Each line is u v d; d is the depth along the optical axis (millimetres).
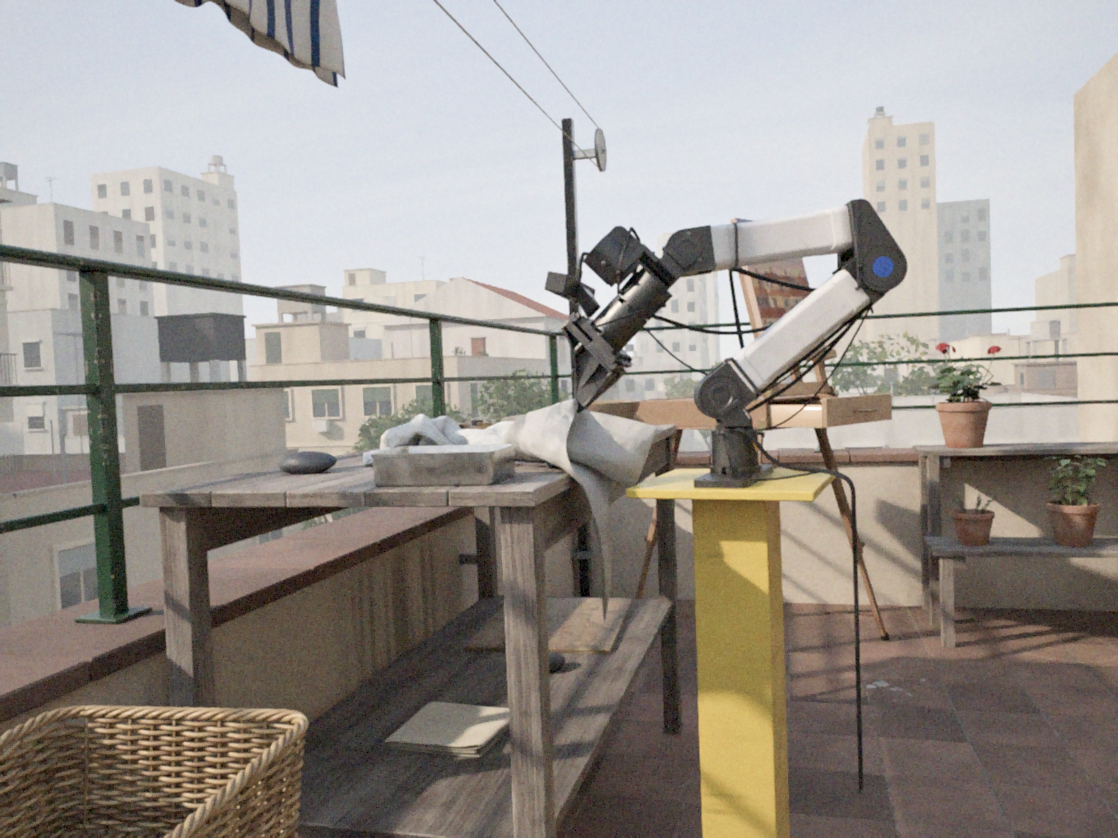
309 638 1547
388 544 1809
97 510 1208
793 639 2807
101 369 1213
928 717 2144
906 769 1872
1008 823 1640
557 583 3128
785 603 3232
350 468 1306
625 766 1940
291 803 762
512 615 1004
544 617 1023
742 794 1167
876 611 2725
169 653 1126
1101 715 2115
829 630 2888
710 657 1175
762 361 1164
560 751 1281
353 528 1936
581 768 1222
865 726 2105
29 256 1094
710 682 1176
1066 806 1691
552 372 3533
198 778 808
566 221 3285
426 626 2029
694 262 1156
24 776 787
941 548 2672
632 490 1133
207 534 1166
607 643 1762
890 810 1703
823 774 1865
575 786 1178
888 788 1795
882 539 3162
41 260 1114
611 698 1484
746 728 1160
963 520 2690
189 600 1115
